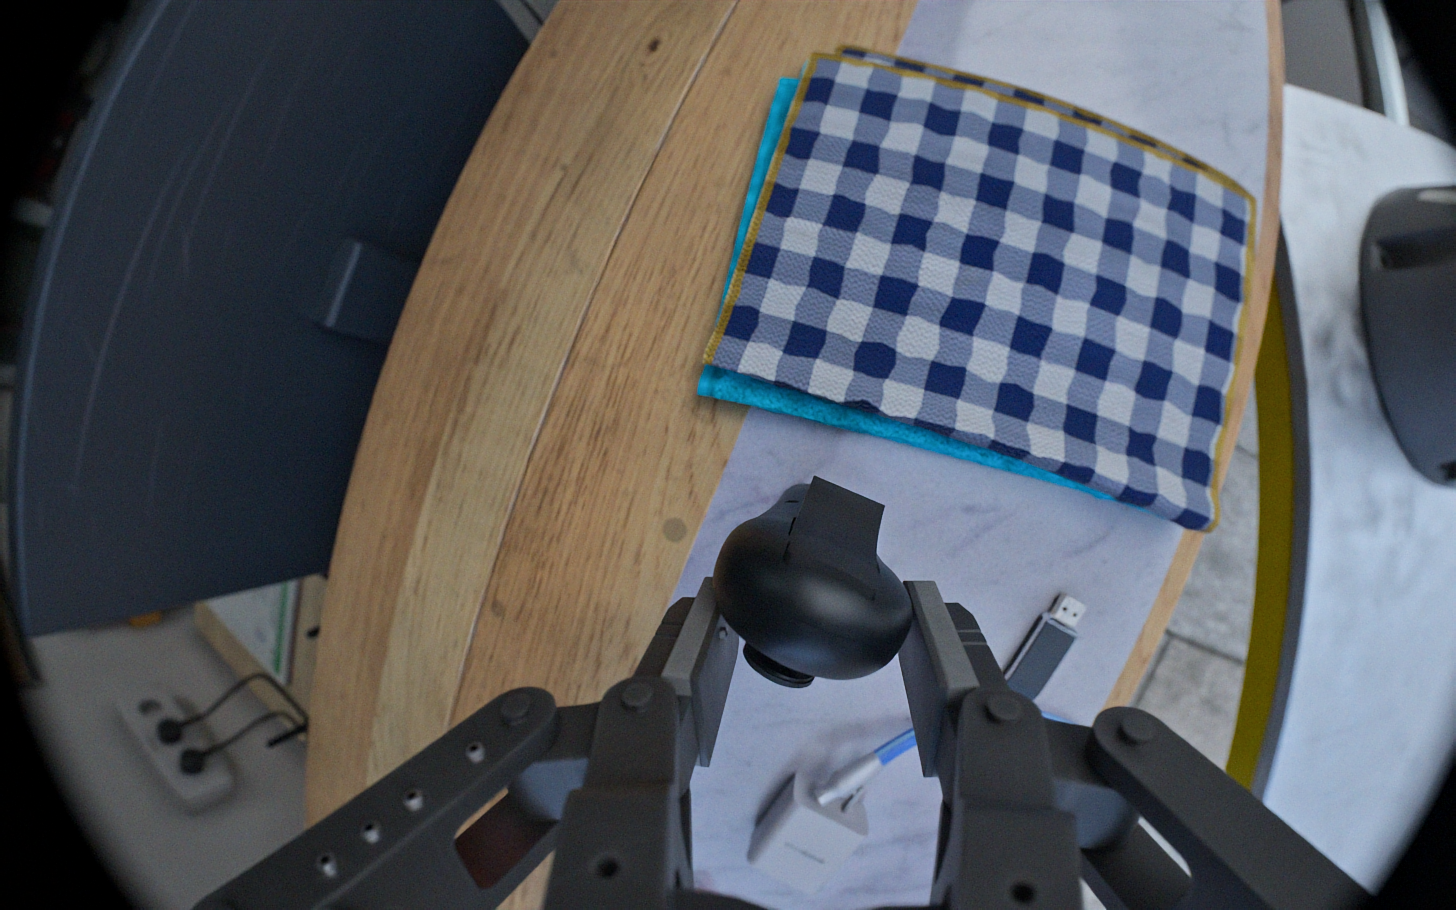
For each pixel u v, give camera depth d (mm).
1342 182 205
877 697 206
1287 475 235
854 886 205
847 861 206
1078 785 52
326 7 194
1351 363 207
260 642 582
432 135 319
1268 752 217
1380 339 192
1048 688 194
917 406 183
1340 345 209
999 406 184
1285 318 228
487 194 244
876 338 194
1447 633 178
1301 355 218
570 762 63
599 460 229
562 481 232
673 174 226
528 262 238
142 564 205
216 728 514
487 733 61
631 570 225
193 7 125
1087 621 192
